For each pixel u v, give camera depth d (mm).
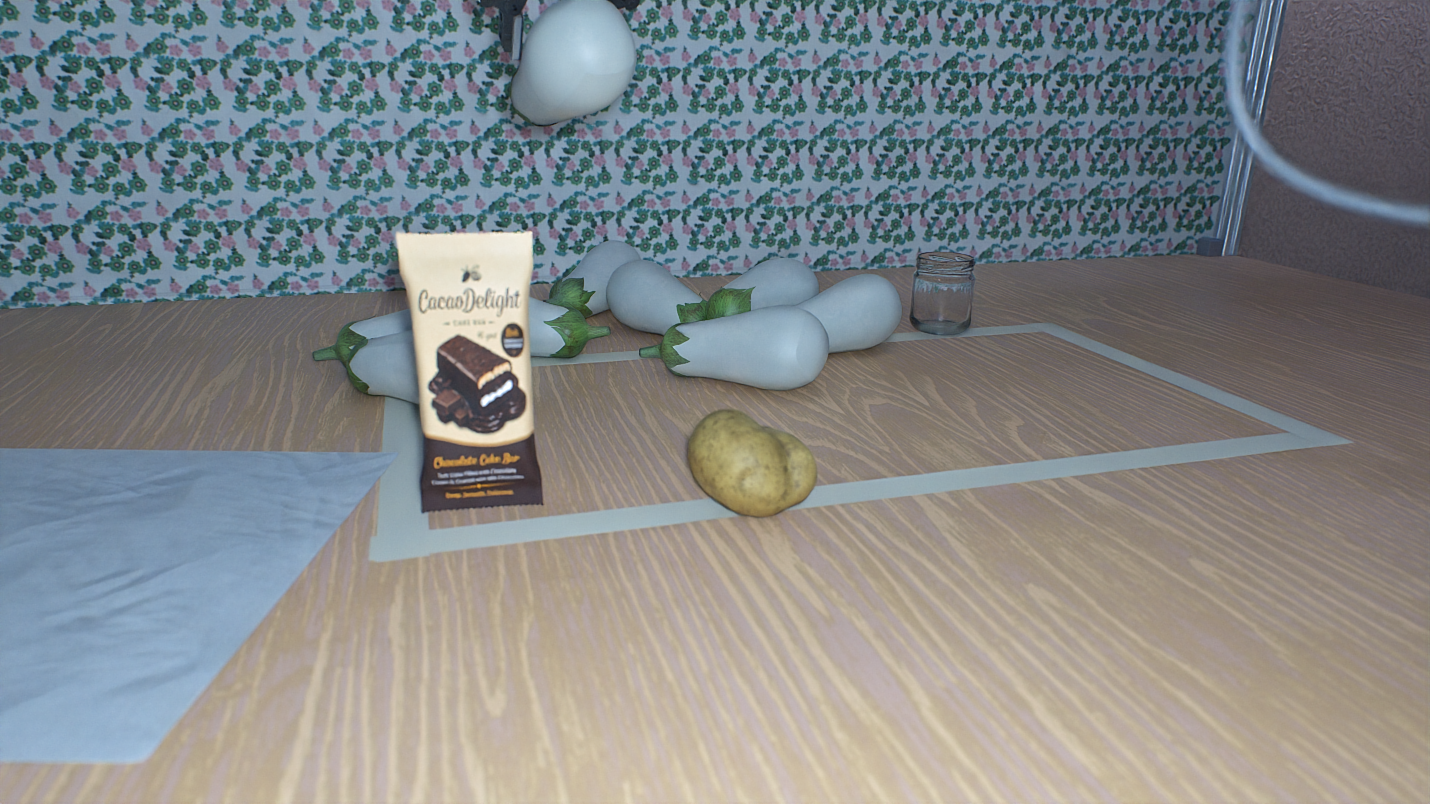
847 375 896
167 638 466
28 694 423
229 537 567
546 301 1030
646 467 679
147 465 667
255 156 1117
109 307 1107
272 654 455
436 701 423
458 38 1139
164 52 1057
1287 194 1724
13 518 586
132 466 665
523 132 1195
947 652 465
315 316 1081
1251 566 553
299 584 518
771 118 1282
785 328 804
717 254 1322
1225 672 453
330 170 1145
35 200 1067
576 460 689
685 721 413
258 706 418
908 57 1310
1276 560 560
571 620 488
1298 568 551
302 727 405
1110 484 662
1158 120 1459
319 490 632
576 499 626
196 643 462
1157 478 674
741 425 584
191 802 363
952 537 582
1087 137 1432
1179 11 1408
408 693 428
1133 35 1399
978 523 601
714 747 397
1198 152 1499
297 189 1141
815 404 815
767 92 1269
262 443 712
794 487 589
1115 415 800
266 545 558
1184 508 627
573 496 631
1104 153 1450
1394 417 805
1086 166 1448
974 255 1442
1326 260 1794
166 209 1108
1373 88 1694
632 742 399
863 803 368
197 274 1140
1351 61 1665
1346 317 1150
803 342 802
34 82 1032
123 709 414
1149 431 764
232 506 607
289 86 1104
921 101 1336
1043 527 597
